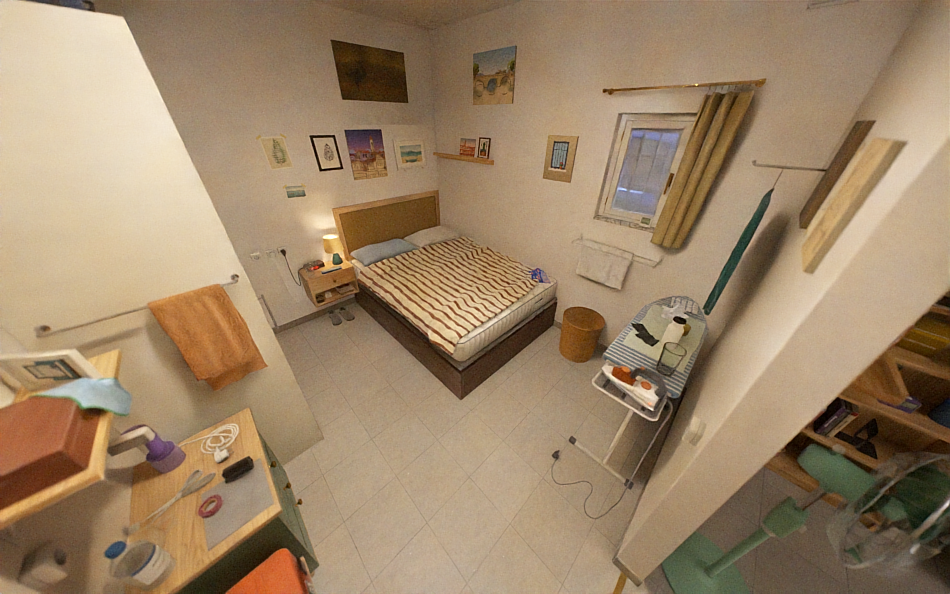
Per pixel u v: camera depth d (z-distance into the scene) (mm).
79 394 712
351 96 2556
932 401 1393
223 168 2151
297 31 2157
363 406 2166
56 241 879
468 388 2211
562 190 2421
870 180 588
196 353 1189
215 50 1908
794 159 1446
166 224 1033
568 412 2140
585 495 1665
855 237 558
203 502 1016
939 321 1215
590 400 2234
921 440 1463
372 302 2916
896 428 1511
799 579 1367
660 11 1605
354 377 2409
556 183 2438
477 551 1444
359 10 2333
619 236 2214
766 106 1450
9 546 628
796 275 834
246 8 1935
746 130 1530
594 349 2584
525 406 2181
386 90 2745
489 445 1916
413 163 3222
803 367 635
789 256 1065
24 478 575
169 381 1214
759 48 1401
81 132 839
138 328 1084
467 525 1536
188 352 1165
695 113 1702
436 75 2981
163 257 1059
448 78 2880
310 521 1544
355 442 1924
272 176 2381
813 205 997
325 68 2362
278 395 1589
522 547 1459
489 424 2048
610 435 1986
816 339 604
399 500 1634
